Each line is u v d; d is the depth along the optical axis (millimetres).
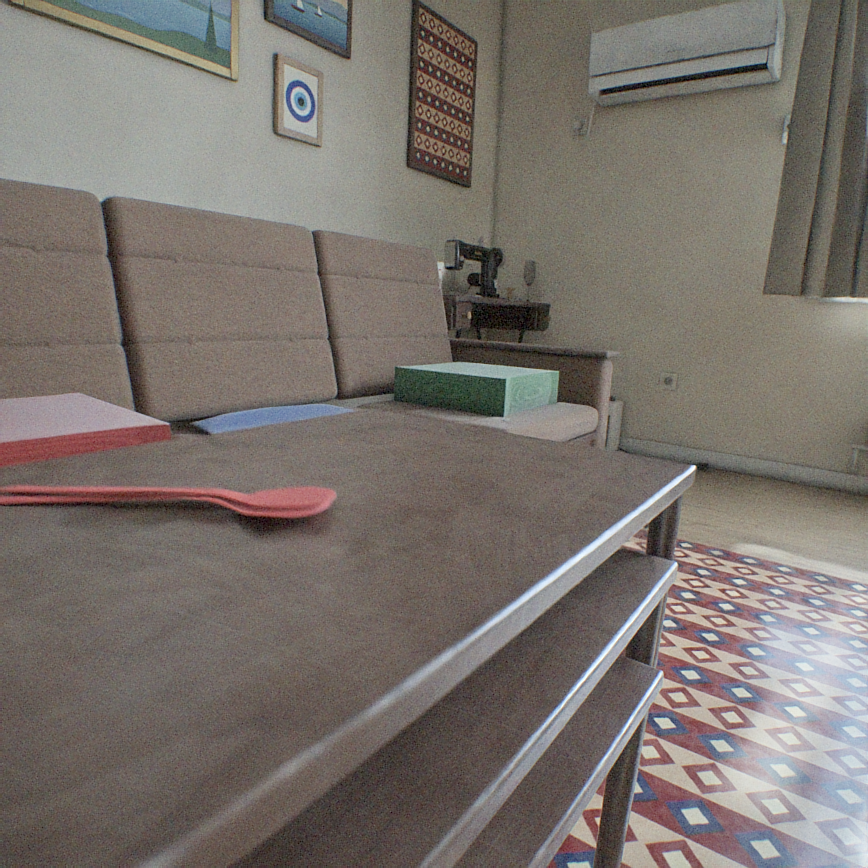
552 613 386
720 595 1471
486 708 288
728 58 2354
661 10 2652
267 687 181
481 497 383
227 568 263
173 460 440
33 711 163
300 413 1495
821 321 2467
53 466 409
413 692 189
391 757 253
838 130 2076
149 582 246
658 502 406
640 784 849
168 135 1797
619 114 2847
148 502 343
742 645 1238
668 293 2840
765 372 2631
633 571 455
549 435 1641
